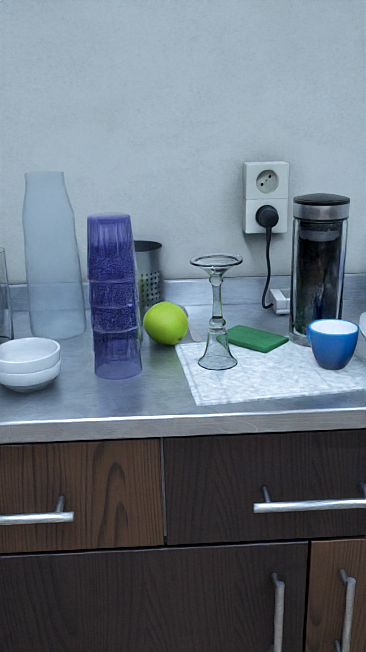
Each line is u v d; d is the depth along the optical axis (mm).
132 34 1007
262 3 1001
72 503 788
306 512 810
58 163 1070
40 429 743
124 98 1040
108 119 1050
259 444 772
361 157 1092
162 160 1077
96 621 855
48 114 1042
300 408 757
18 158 1064
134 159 1074
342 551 834
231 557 829
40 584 828
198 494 792
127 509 795
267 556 831
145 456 769
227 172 1089
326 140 1079
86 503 789
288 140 1076
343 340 820
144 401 784
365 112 1066
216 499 796
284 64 1034
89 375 863
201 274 1150
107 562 822
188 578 837
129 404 777
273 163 1049
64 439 749
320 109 1061
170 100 1044
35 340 865
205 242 1130
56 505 766
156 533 810
